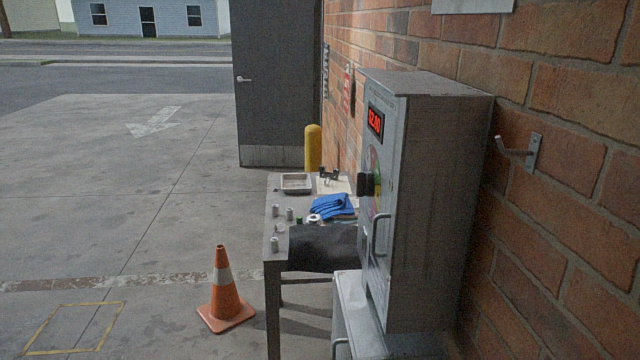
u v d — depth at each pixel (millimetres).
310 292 2574
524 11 592
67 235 3184
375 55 1522
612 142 440
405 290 813
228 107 7754
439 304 837
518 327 627
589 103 472
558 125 525
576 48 490
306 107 4384
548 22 540
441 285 818
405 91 666
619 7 427
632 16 411
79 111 7227
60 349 2103
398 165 717
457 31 816
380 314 889
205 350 2113
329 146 3071
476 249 758
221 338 2194
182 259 2898
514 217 630
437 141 697
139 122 6561
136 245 3063
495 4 663
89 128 6167
